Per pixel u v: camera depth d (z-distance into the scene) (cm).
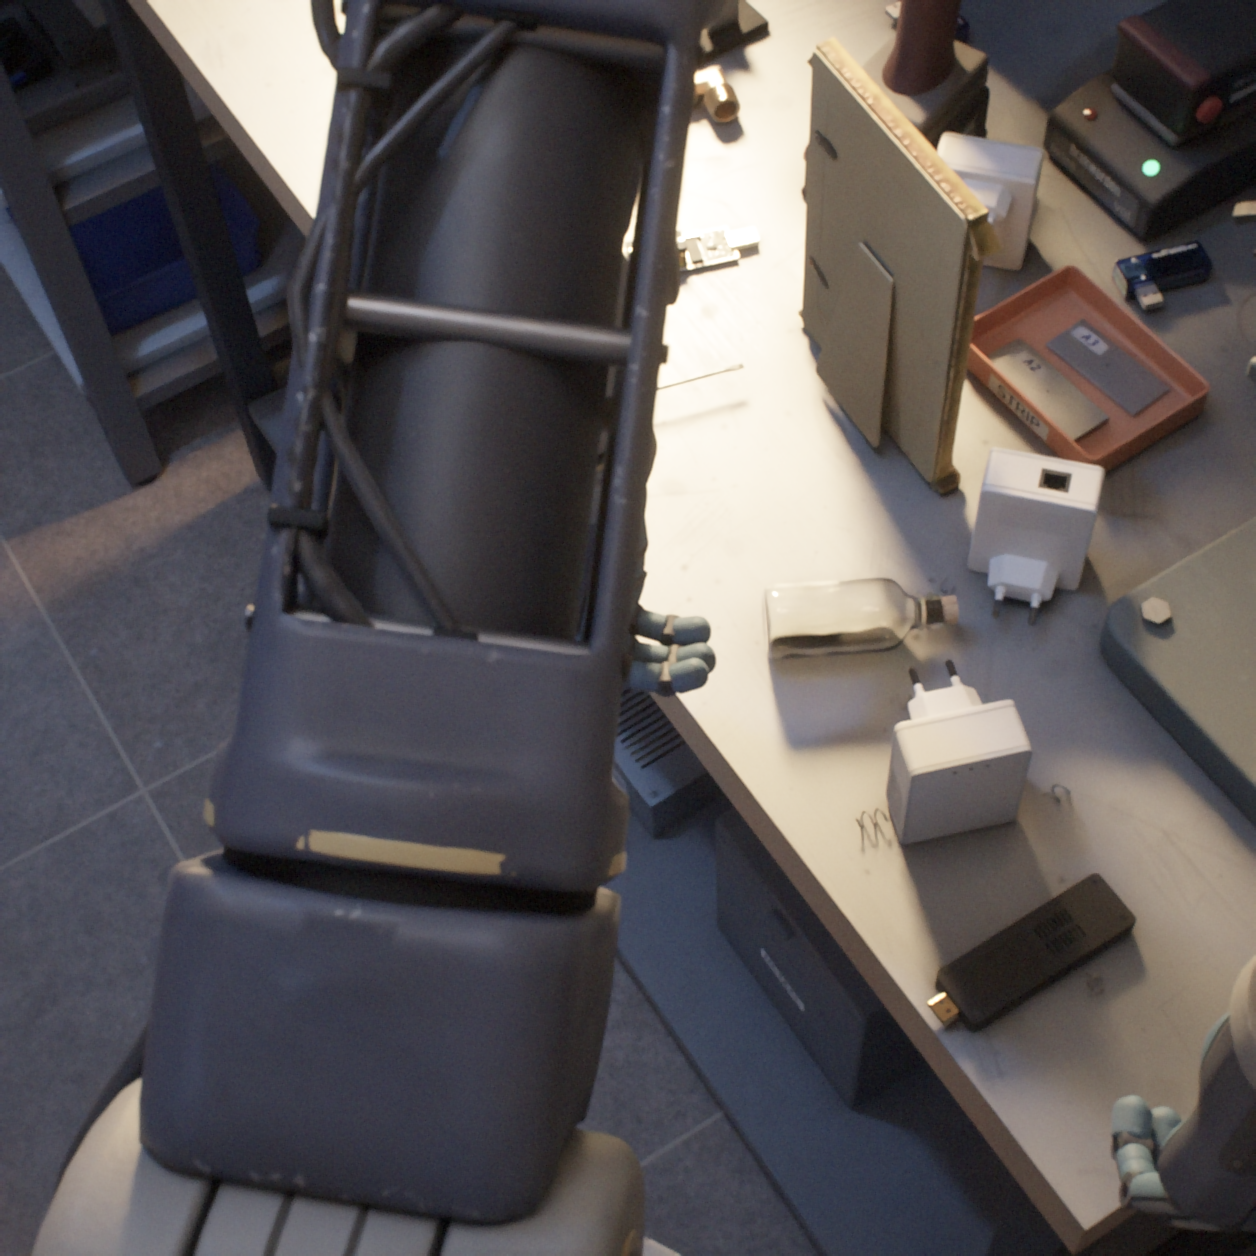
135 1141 40.5
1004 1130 92.1
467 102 43.0
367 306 41.7
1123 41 117.5
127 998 190.1
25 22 202.2
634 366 41.4
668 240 42.2
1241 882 97.7
